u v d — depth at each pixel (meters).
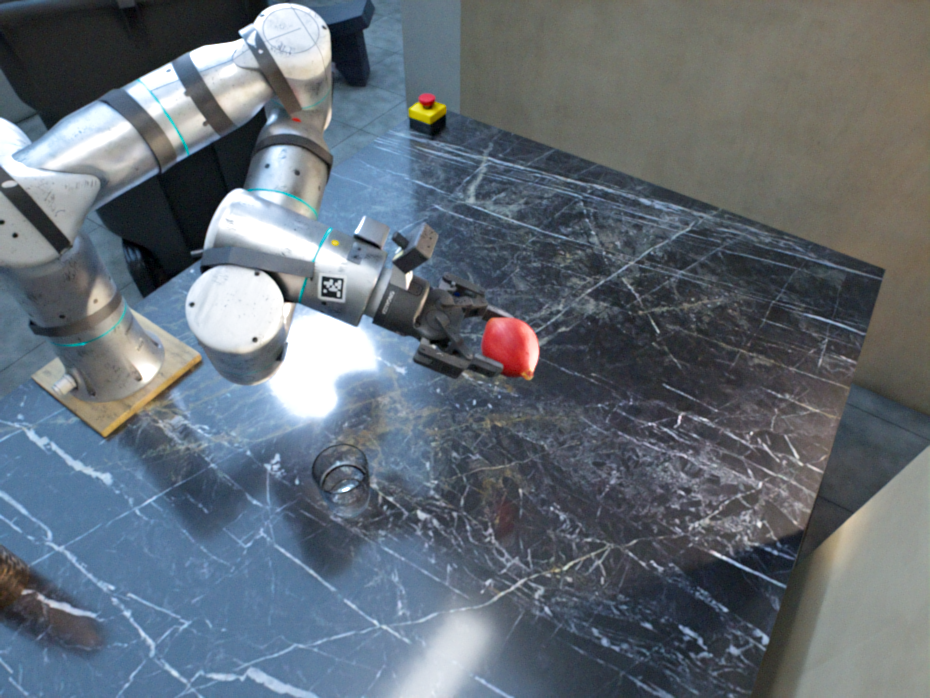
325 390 1.012
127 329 0.944
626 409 0.998
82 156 0.699
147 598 0.786
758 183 1.795
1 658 0.734
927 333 1.791
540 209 1.344
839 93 1.529
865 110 1.520
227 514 0.866
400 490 0.896
